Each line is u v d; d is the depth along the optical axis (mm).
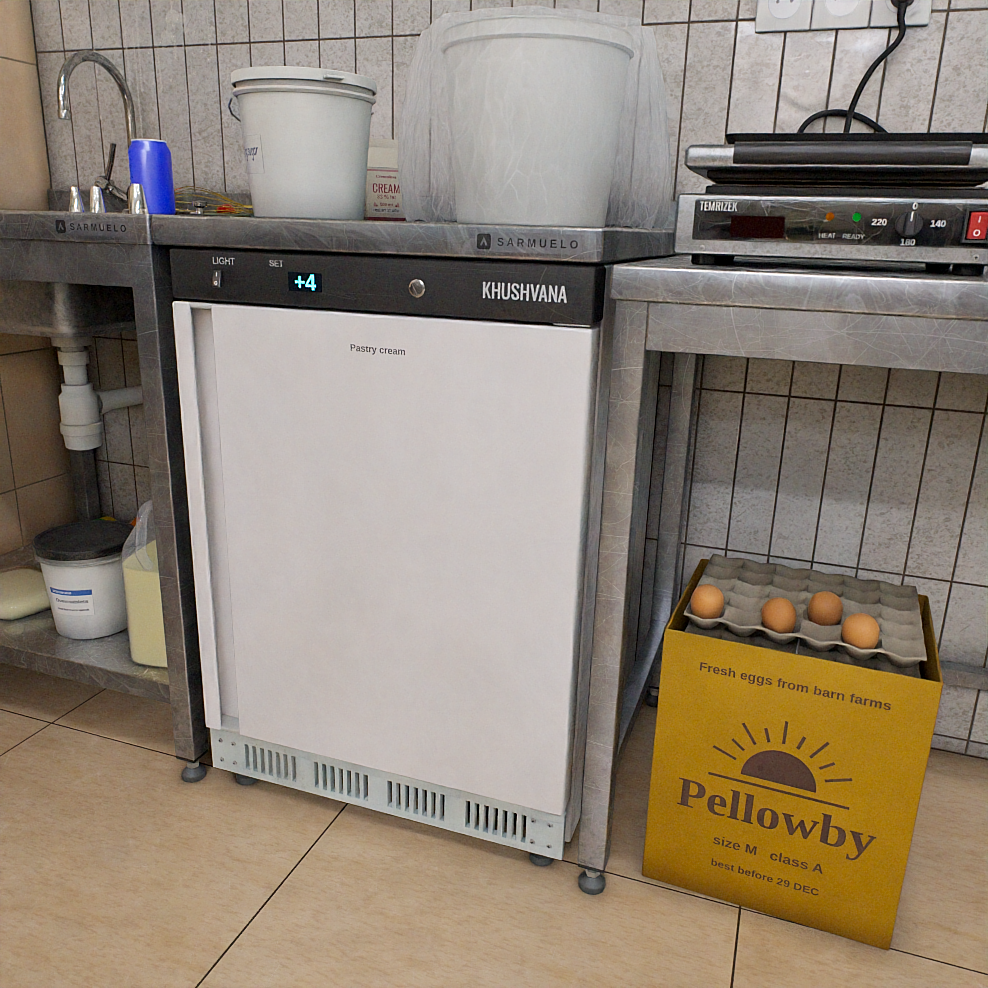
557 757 1173
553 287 1005
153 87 1776
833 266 1130
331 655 1258
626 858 1292
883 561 1537
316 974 1076
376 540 1179
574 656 1138
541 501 1080
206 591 1307
